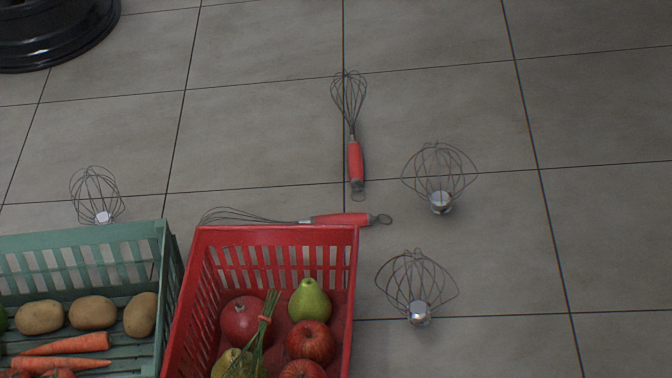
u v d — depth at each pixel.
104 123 2.273
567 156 1.884
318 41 2.333
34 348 1.785
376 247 1.816
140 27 2.545
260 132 2.131
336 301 1.730
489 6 2.291
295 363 1.581
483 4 2.302
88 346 1.751
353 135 2.015
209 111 2.223
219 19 2.494
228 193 2.009
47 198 2.118
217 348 1.710
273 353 1.682
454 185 1.766
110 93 2.356
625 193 1.785
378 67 2.212
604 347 1.559
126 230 1.760
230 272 1.759
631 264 1.666
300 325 1.636
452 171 1.919
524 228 1.775
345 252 1.823
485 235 1.782
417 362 1.613
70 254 1.975
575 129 1.933
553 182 1.842
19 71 2.498
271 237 1.700
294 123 2.129
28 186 2.162
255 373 1.574
